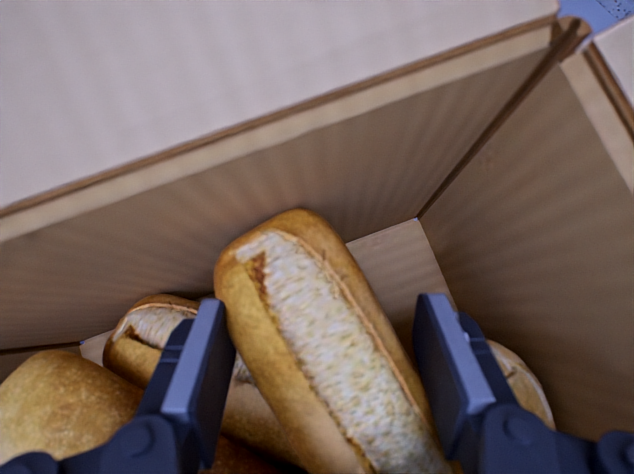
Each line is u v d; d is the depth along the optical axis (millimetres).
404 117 85
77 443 106
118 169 70
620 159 75
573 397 123
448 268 197
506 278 139
